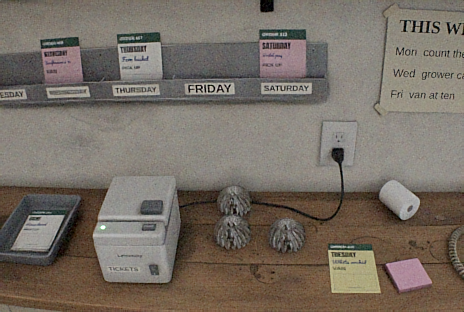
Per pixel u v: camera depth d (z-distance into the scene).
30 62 1.047
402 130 1.065
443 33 0.926
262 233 1.052
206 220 1.101
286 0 0.931
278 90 1.002
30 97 1.062
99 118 1.120
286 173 1.158
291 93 1.003
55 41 1.017
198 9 0.957
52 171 1.220
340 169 1.050
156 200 0.919
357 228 1.047
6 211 1.158
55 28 1.002
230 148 1.133
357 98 1.033
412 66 0.974
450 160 1.095
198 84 1.011
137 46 1.007
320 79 0.980
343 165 1.125
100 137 1.149
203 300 0.891
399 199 1.039
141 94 1.035
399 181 1.142
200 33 0.986
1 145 1.190
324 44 0.969
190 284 0.929
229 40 0.989
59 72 1.046
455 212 1.069
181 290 0.916
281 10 0.943
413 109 1.028
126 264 0.898
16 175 1.240
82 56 1.030
